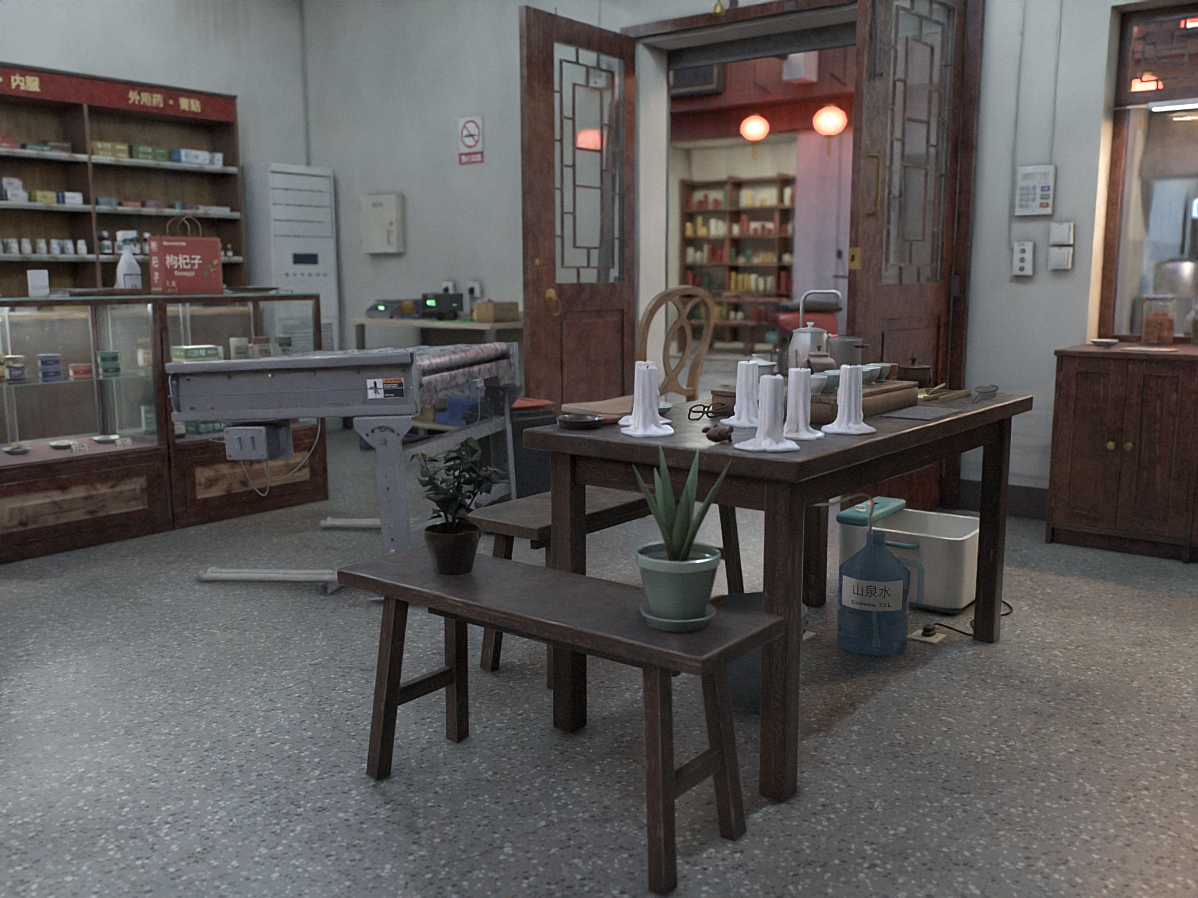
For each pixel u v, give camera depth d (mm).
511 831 2147
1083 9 4468
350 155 7301
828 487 2321
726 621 1987
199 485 4739
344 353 4379
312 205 7237
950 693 2843
